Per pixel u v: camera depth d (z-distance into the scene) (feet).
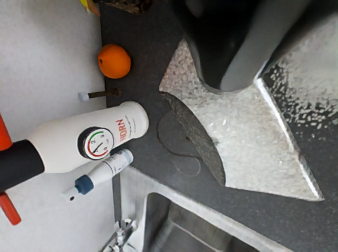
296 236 0.668
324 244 0.618
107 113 0.691
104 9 0.794
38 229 0.857
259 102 0.494
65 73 0.744
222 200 0.812
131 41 0.774
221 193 0.800
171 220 2.108
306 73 0.475
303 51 0.462
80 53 0.782
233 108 0.547
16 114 0.618
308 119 0.512
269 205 0.685
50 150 0.467
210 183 0.815
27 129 0.668
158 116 0.847
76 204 1.066
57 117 0.771
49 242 0.952
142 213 1.284
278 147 0.508
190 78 0.602
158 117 0.849
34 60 0.620
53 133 0.480
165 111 0.810
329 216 0.576
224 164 0.661
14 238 0.753
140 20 0.709
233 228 0.827
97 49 0.863
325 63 0.447
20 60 0.582
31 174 0.446
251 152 0.569
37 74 0.643
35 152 0.448
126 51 0.811
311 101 0.491
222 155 0.648
